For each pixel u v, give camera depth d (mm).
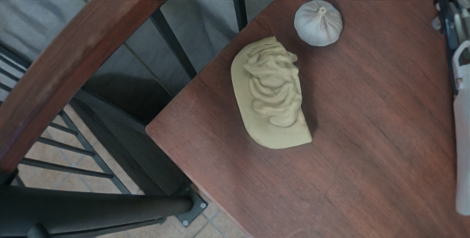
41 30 1221
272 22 420
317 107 392
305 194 374
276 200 376
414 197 354
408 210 352
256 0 1312
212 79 415
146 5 297
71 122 1193
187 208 1095
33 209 334
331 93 393
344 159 376
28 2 1060
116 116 434
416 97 378
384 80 388
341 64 399
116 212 562
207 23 2175
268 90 358
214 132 401
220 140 398
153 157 1975
